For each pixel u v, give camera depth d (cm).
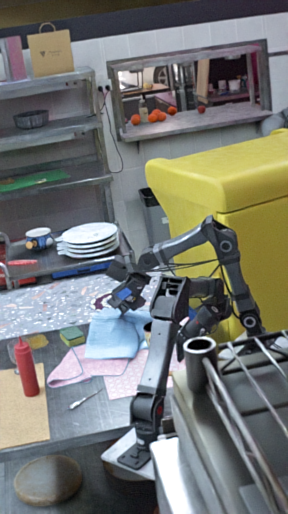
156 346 177.2
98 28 486.2
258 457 48.7
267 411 54.9
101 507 243.2
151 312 179.6
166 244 209.5
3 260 476.3
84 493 251.6
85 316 261.0
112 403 201.9
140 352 228.8
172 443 70.4
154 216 508.5
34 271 311.1
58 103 498.0
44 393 211.4
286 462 53.5
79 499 248.8
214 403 61.2
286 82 524.9
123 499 245.8
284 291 292.6
